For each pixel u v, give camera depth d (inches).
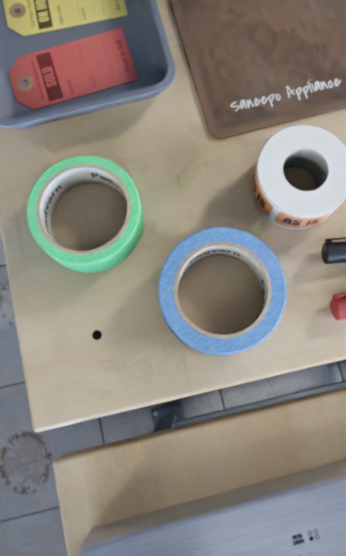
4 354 51.96
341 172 16.45
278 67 18.80
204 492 17.51
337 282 17.33
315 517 15.51
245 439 17.85
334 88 18.62
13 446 50.20
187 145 18.33
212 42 19.01
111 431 50.45
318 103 18.51
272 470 17.64
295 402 18.18
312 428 17.91
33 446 50.20
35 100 18.50
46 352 16.90
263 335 15.59
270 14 19.23
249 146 18.32
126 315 17.14
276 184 16.37
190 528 15.47
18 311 17.17
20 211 17.87
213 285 17.33
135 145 18.34
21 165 18.20
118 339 16.98
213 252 17.09
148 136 18.41
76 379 16.73
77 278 17.39
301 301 17.21
